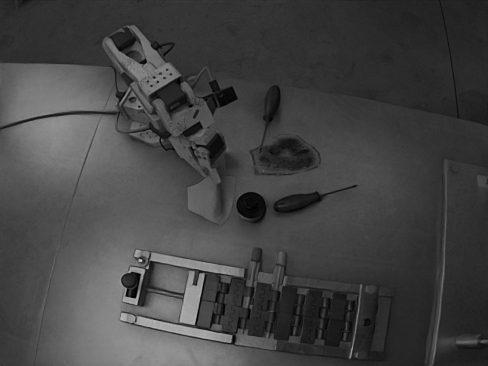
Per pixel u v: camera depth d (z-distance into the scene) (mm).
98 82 755
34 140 707
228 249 639
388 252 638
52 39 1944
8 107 737
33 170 684
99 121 723
